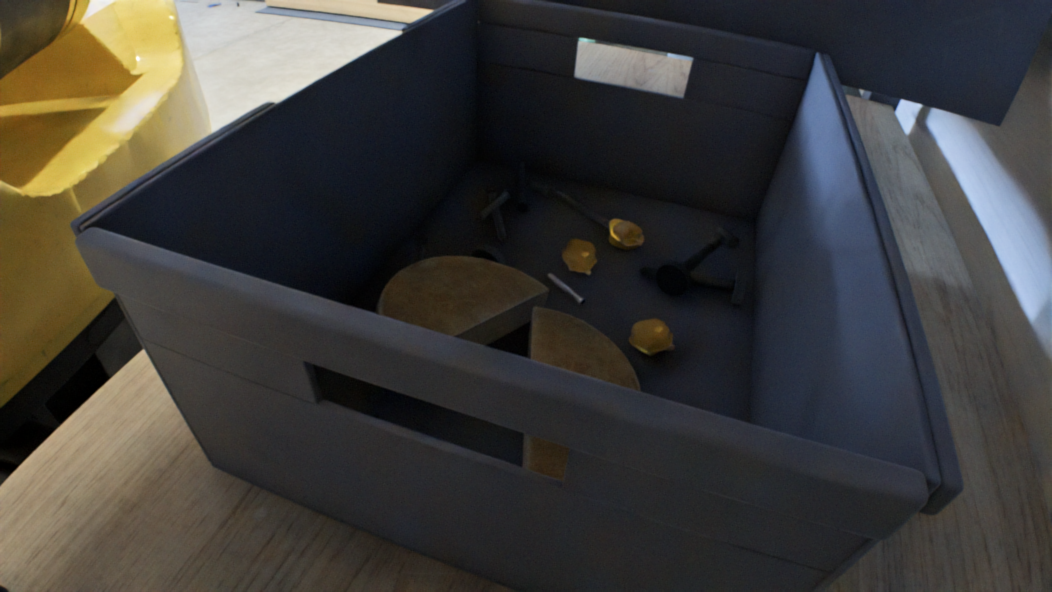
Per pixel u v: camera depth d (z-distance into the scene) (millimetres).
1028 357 455
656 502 180
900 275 201
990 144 608
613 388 153
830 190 300
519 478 199
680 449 148
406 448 213
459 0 462
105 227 205
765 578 189
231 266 282
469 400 166
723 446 142
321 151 330
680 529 186
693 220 524
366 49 1533
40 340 347
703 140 496
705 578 202
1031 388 439
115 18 520
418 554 281
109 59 501
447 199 528
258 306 173
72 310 370
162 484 298
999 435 353
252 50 1505
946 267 503
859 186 254
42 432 370
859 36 420
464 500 224
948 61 404
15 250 319
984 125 631
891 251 213
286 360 201
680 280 419
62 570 254
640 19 450
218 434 272
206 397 248
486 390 160
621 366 342
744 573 191
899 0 393
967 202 639
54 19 400
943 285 481
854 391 201
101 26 498
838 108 328
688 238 501
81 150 392
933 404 154
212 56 1465
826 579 178
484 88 535
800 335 290
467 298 358
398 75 391
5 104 508
